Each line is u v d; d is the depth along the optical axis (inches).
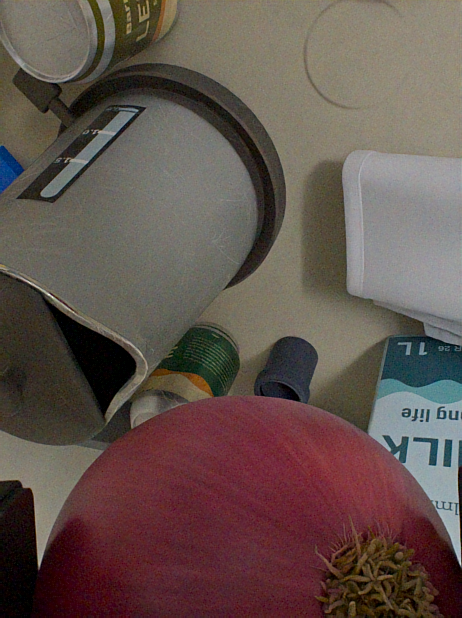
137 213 12.64
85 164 13.06
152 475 3.56
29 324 10.76
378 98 14.97
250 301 20.18
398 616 3.13
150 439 3.89
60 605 3.43
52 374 11.38
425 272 14.21
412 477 4.14
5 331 10.97
